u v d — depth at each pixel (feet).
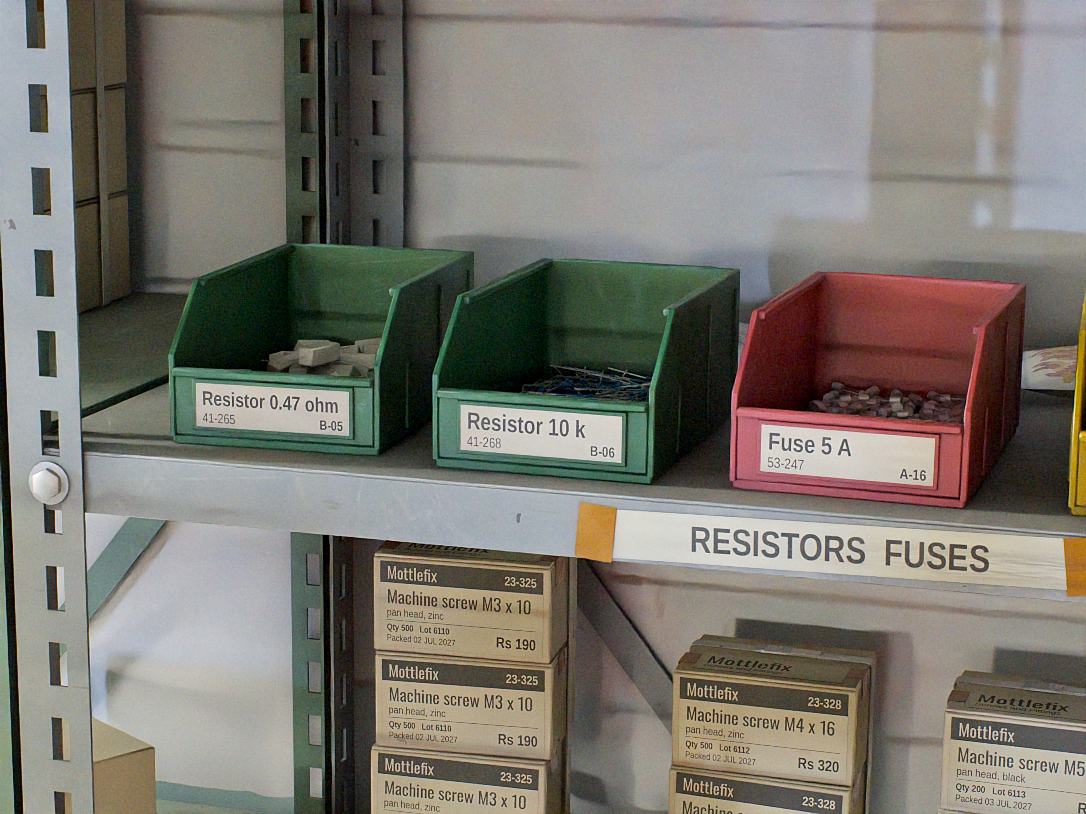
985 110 4.490
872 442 3.252
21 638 3.632
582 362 3.915
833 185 4.607
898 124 4.545
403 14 4.798
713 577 4.845
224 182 4.993
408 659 4.470
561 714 4.533
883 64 4.530
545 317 3.910
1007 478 3.424
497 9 4.737
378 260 4.015
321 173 4.762
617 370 3.846
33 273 3.497
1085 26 4.405
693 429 3.570
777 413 3.285
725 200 4.677
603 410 3.353
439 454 3.451
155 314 4.770
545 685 4.422
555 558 4.418
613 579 4.912
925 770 4.793
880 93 4.543
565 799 4.664
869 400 3.657
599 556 3.325
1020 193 4.502
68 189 3.451
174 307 4.858
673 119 4.675
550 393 3.721
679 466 3.480
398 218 4.842
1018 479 3.419
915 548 3.187
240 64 4.927
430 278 3.725
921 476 3.238
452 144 4.824
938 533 3.174
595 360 3.907
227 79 4.943
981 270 4.554
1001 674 4.380
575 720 5.002
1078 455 3.188
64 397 3.524
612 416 3.347
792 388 3.650
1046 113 4.458
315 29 4.687
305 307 4.065
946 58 4.493
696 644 4.539
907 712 4.779
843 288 3.771
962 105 4.501
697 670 4.386
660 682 4.893
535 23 4.720
